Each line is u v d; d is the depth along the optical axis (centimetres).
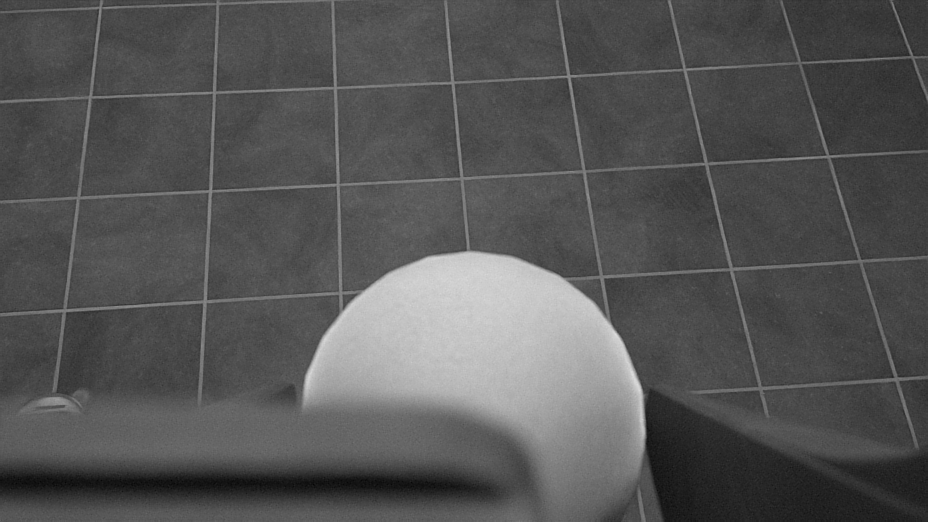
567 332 13.6
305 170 133.2
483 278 14.1
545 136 137.0
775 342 123.0
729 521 10.9
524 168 134.4
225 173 132.5
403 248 127.8
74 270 125.0
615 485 13.5
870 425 118.2
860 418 118.5
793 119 139.4
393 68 141.9
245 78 140.2
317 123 136.9
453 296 13.7
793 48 145.6
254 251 127.0
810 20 148.2
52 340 120.4
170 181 131.7
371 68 141.8
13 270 124.8
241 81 140.0
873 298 126.4
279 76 140.6
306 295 124.3
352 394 13.3
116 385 117.9
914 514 6.6
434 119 137.9
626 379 14.2
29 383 117.7
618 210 131.5
